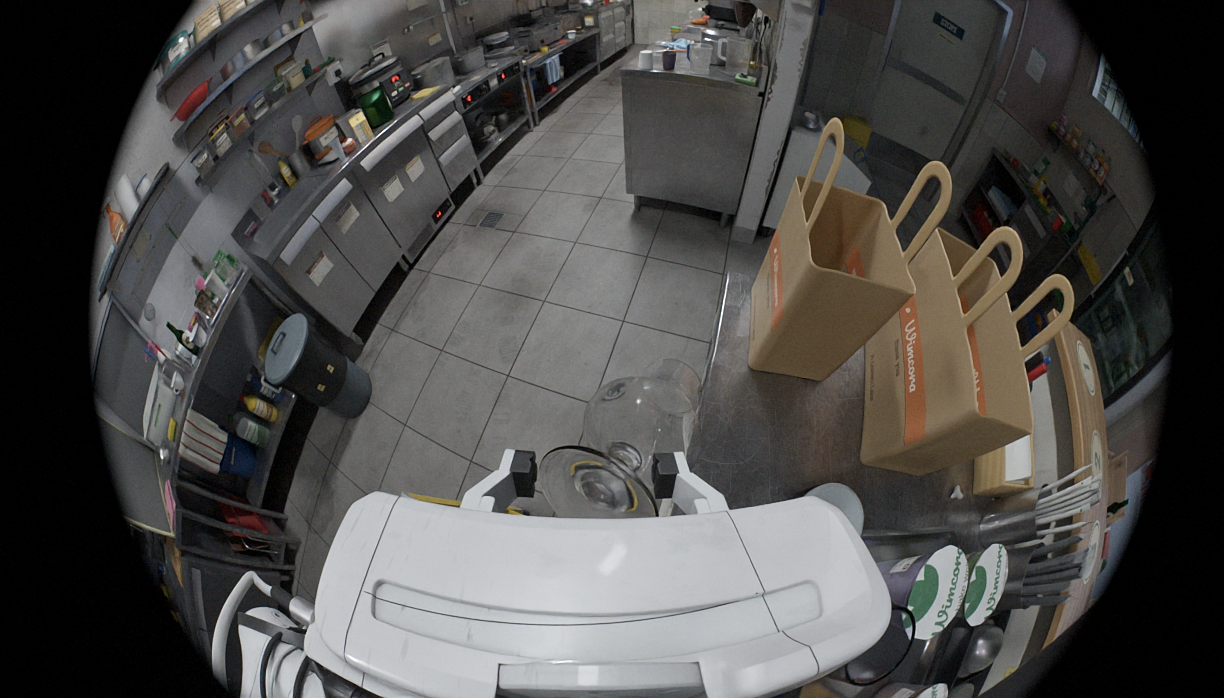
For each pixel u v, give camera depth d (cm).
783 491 32.9
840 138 19.0
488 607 6.9
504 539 9.2
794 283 27.7
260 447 89.0
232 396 91.5
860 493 31.6
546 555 8.9
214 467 48.5
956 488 28.3
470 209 197.7
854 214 31.6
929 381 24.7
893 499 30.4
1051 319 24.1
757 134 120.8
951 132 154.7
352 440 119.6
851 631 5.1
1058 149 71.2
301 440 116.3
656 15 369.0
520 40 213.9
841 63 155.8
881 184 213.8
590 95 288.6
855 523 25.2
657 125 134.3
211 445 49.5
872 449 31.5
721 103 116.1
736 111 117.0
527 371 138.9
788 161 130.9
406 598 6.3
